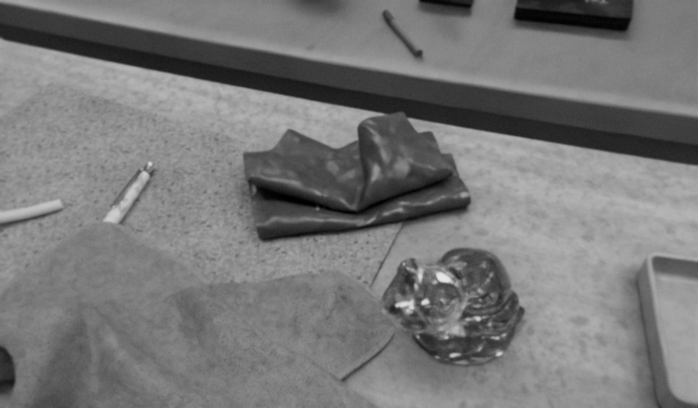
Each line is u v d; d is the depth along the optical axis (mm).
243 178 470
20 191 467
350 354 359
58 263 399
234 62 621
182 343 356
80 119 526
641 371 354
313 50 595
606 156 477
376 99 626
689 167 465
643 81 540
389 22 620
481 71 561
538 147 487
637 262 406
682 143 554
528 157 479
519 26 610
